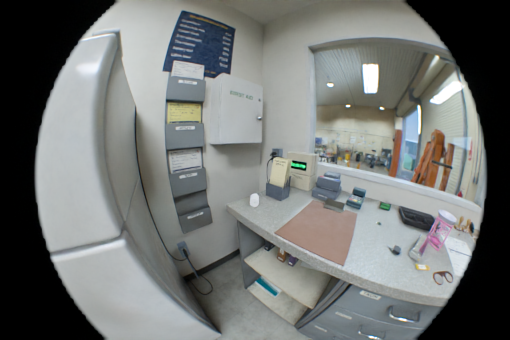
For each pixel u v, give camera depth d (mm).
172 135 613
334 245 306
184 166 732
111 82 93
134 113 376
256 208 532
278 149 994
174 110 600
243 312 646
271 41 820
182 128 646
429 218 256
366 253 251
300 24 581
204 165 843
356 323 181
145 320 115
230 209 535
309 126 822
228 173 1004
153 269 215
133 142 383
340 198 615
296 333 450
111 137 143
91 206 82
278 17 662
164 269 329
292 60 763
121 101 177
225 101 686
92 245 78
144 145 528
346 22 356
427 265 102
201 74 638
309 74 711
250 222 447
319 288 464
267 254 732
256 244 748
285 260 672
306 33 592
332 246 304
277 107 976
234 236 1190
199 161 802
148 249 256
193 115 693
